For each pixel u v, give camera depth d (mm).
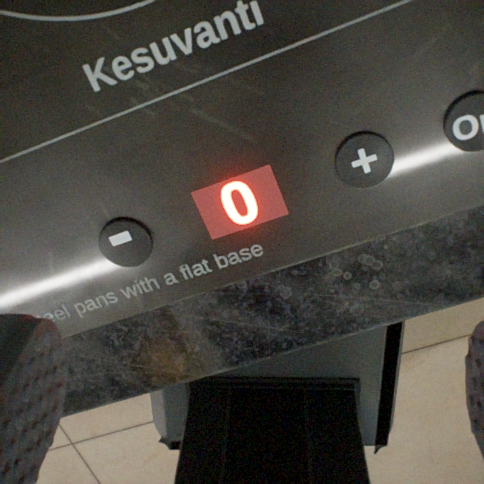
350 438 990
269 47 237
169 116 252
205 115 251
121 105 251
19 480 102
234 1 230
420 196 263
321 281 356
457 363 1411
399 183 261
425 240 341
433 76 240
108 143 259
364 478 918
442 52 235
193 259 282
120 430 1558
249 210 269
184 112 251
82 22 237
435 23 231
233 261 282
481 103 240
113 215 274
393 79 241
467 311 1345
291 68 241
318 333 373
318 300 362
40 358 110
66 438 1579
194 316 372
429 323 1364
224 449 973
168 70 243
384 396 1120
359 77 241
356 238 273
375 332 1055
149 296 293
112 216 274
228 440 992
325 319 368
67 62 244
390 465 1568
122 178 266
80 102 251
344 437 992
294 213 269
